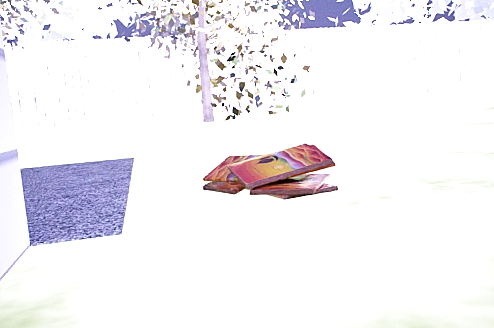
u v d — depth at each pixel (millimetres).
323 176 1080
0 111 687
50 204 1131
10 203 689
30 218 981
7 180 686
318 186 978
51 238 797
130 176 1539
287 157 1080
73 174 1728
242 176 1022
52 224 906
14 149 740
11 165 714
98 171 1759
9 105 738
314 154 1070
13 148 735
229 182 1117
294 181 1042
